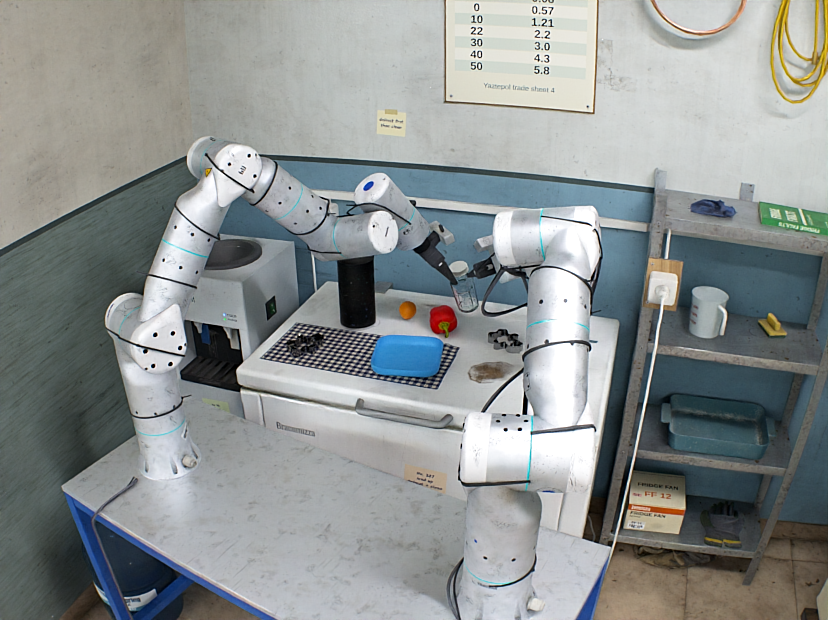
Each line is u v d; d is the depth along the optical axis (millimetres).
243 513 1502
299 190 1588
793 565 2189
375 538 1440
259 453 1696
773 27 1655
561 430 1063
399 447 1786
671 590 2159
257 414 1893
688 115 1846
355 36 2049
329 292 2249
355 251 1682
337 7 2024
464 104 2043
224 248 2282
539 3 1838
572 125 1970
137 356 1383
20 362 1737
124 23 1910
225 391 2231
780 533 2316
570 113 1956
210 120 2326
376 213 1646
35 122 1660
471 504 1131
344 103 2156
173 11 2121
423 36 1988
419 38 1995
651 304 1832
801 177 1804
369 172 2232
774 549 2274
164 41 2114
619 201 2021
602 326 2029
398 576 1342
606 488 2465
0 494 1683
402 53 2030
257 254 2184
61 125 1758
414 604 1275
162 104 2177
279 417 1872
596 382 1765
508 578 1166
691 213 1766
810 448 2140
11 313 1686
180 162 2332
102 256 2024
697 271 2031
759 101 1758
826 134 1726
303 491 1573
